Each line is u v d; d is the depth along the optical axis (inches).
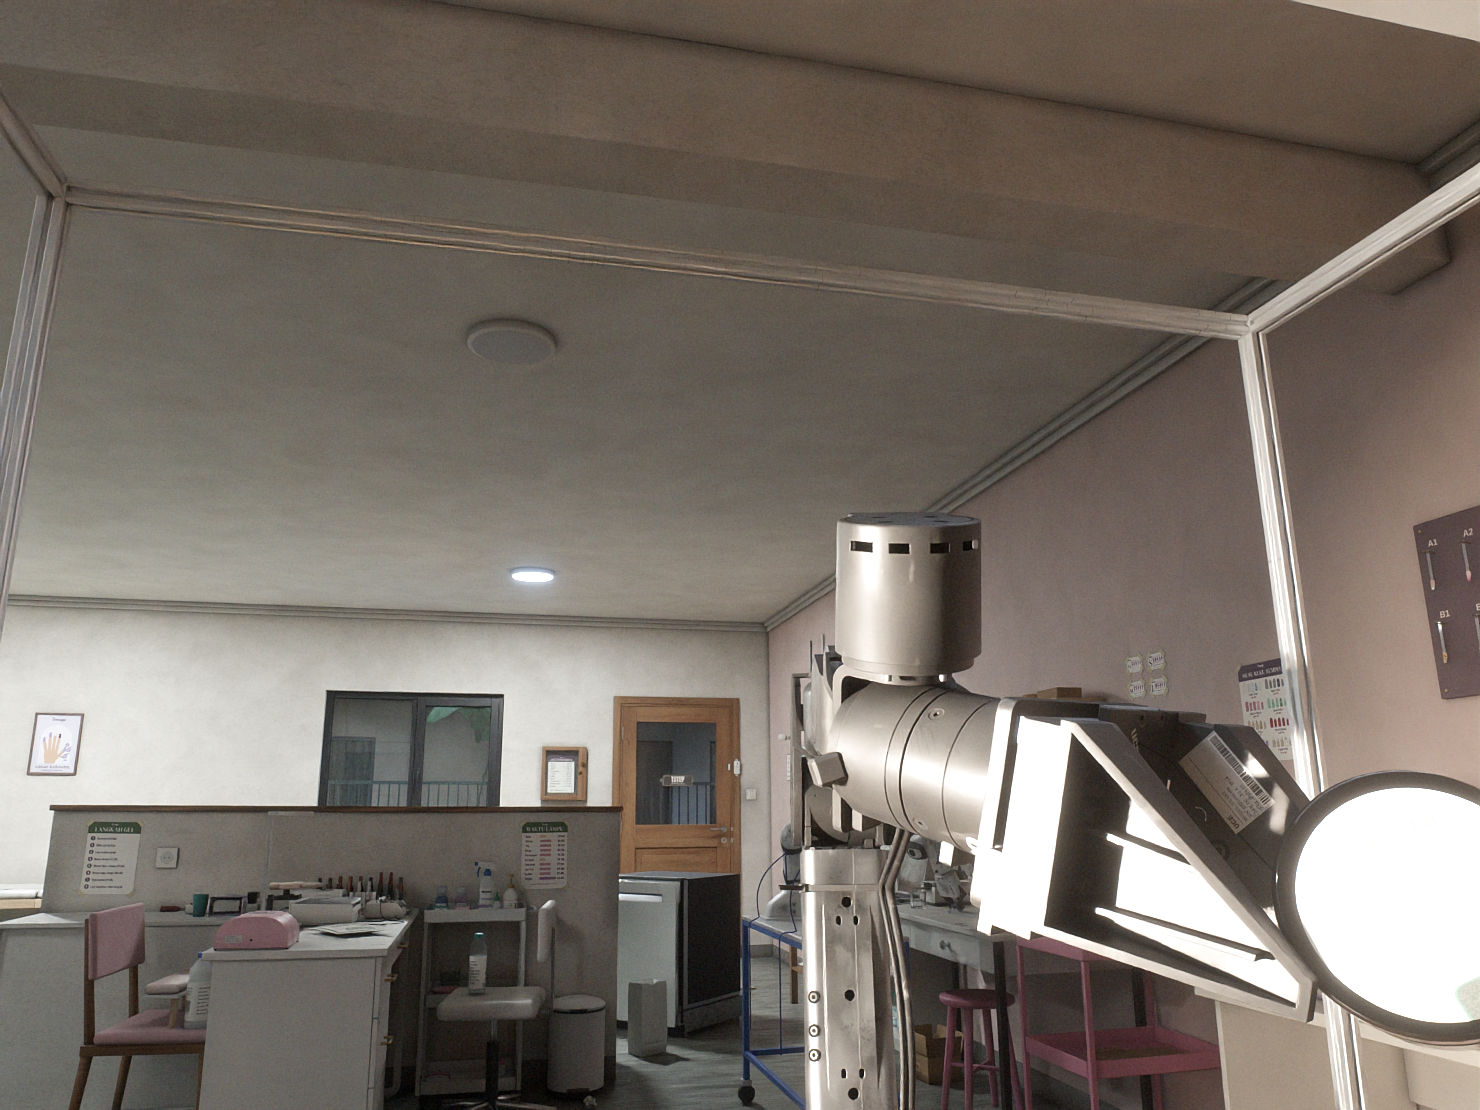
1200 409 135.42
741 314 132.32
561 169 84.23
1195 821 15.21
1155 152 93.37
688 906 219.87
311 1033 122.17
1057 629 168.45
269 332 135.86
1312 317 116.55
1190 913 11.68
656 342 140.10
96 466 188.15
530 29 81.46
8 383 29.76
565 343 140.14
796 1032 216.10
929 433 174.86
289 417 165.44
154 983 134.75
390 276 121.95
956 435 175.86
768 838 336.34
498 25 80.89
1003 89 90.63
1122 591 150.99
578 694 333.51
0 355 141.72
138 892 169.08
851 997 27.38
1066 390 156.98
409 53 78.52
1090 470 161.01
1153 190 92.22
